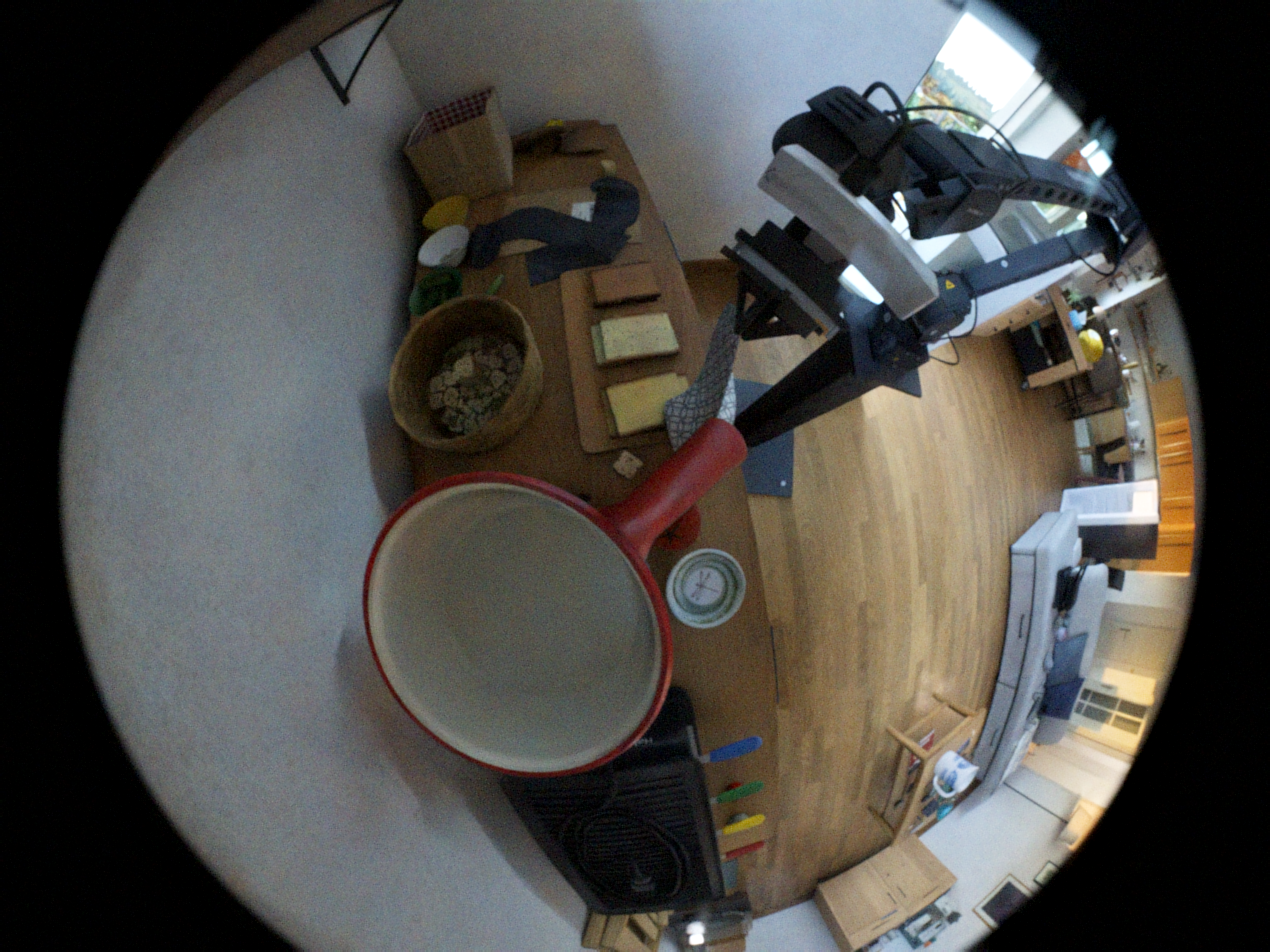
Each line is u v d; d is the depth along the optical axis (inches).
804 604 46.59
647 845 9.21
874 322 15.99
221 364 3.91
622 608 10.02
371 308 12.39
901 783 36.86
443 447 12.33
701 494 7.58
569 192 16.53
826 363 22.14
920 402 50.13
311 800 3.05
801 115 3.53
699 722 14.27
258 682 3.73
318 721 5.28
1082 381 39.62
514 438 15.25
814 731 44.53
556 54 10.49
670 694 13.44
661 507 7.46
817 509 47.84
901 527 47.94
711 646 14.64
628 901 8.23
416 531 7.74
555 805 9.37
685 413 13.61
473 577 9.98
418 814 6.80
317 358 8.75
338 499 9.78
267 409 6.21
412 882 3.70
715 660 14.59
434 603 9.50
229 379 4.35
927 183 3.22
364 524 11.18
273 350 6.23
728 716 14.31
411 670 7.30
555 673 9.78
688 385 14.98
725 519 15.15
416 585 8.65
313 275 7.63
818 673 45.60
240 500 4.90
